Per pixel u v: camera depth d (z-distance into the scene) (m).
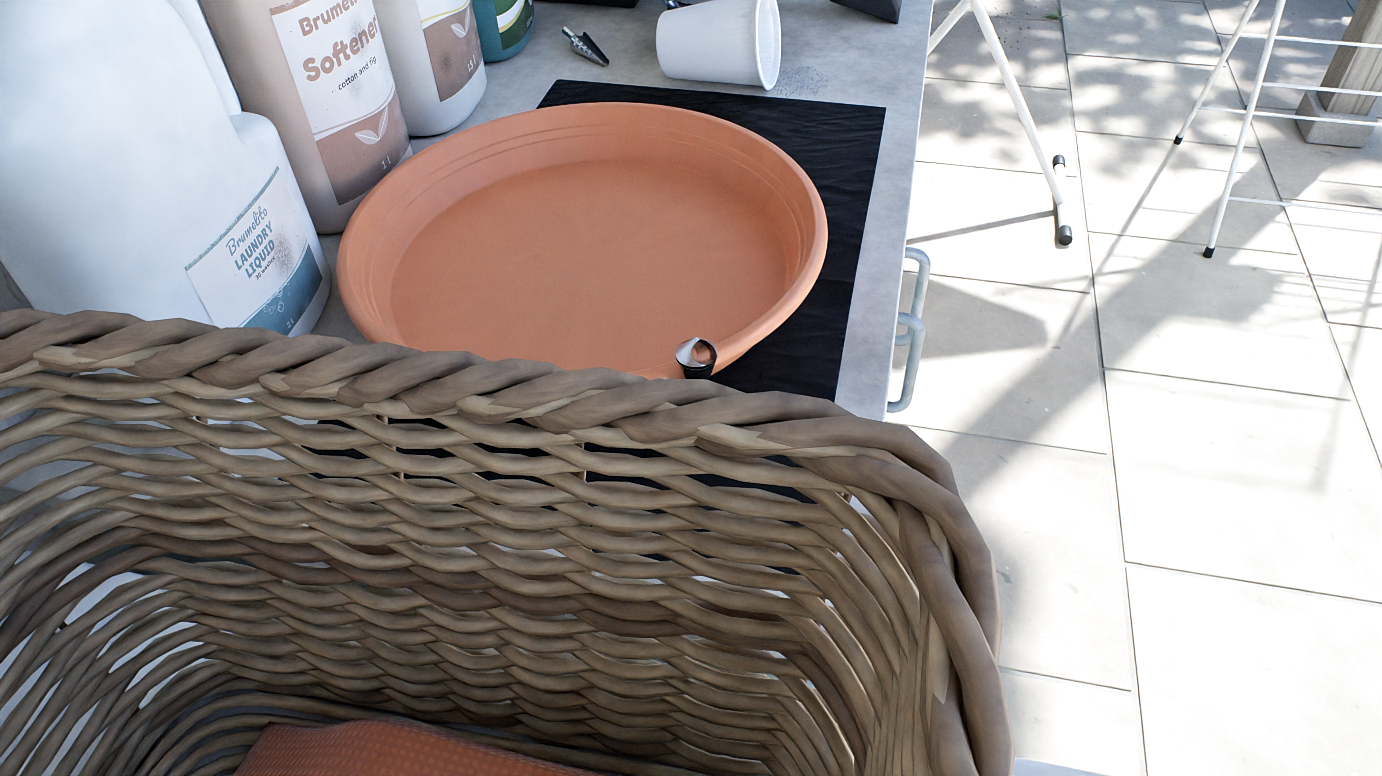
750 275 0.577
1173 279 1.913
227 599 0.354
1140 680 1.291
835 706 0.296
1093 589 1.397
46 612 0.331
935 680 0.198
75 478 0.316
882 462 0.238
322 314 0.571
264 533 0.322
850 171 0.666
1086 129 2.350
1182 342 1.777
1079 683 1.295
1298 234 2.011
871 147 0.689
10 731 0.318
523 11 0.809
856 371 0.521
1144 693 1.277
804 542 0.269
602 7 0.887
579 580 0.307
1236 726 1.239
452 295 0.572
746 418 0.251
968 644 0.198
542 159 0.672
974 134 2.347
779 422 0.248
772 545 0.284
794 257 0.571
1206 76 2.535
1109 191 2.149
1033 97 2.475
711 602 0.296
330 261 0.610
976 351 1.778
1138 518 1.487
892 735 0.235
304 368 0.271
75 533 0.327
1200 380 1.707
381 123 0.621
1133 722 1.248
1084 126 2.361
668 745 0.366
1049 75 2.560
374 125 0.614
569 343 0.537
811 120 0.720
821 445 0.244
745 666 0.313
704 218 0.622
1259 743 1.221
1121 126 2.356
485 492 0.285
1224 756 1.210
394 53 0.667
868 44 0.813
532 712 0.364
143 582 0.353
